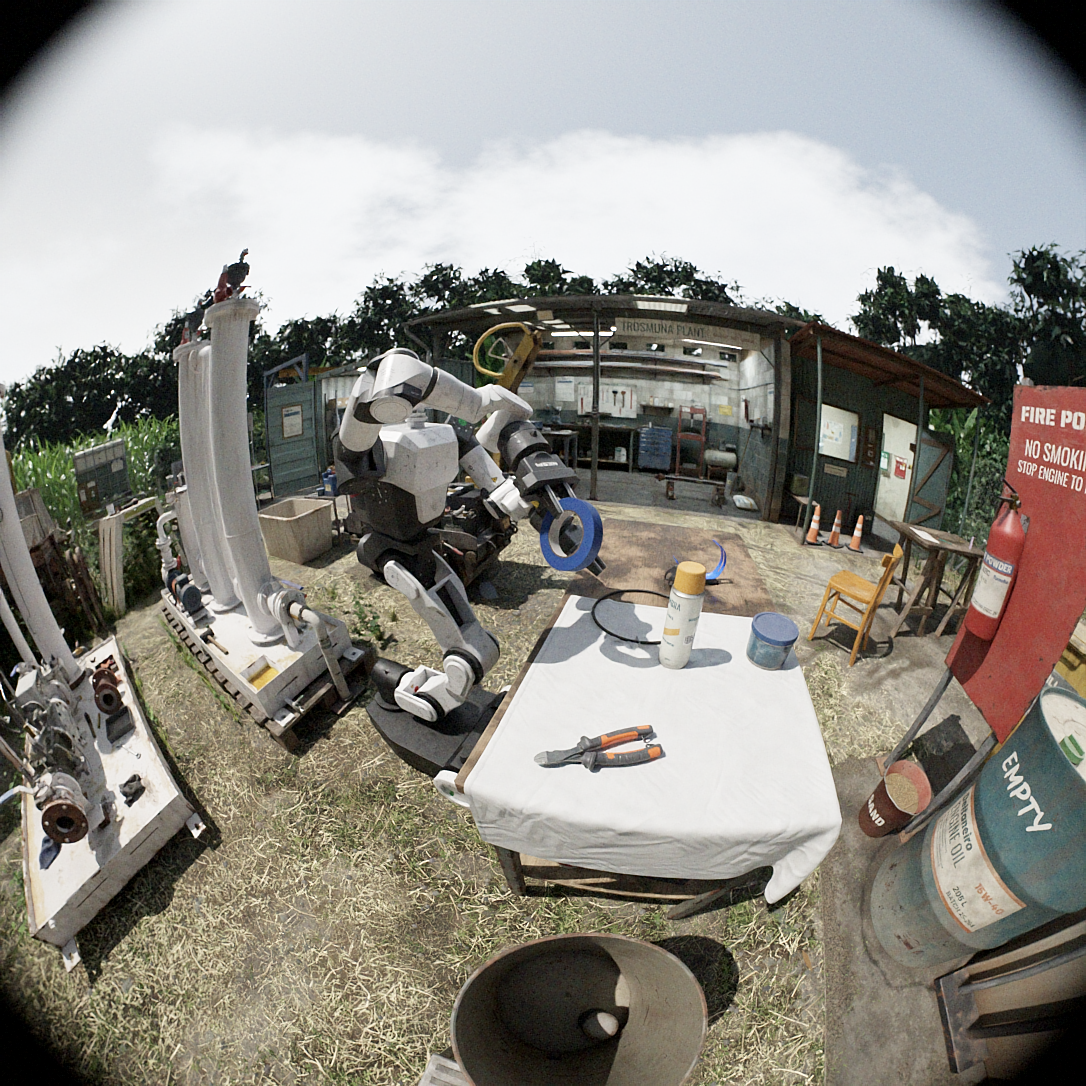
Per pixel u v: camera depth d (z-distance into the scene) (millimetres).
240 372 1114
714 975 371
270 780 973
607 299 3714
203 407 1200
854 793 850
